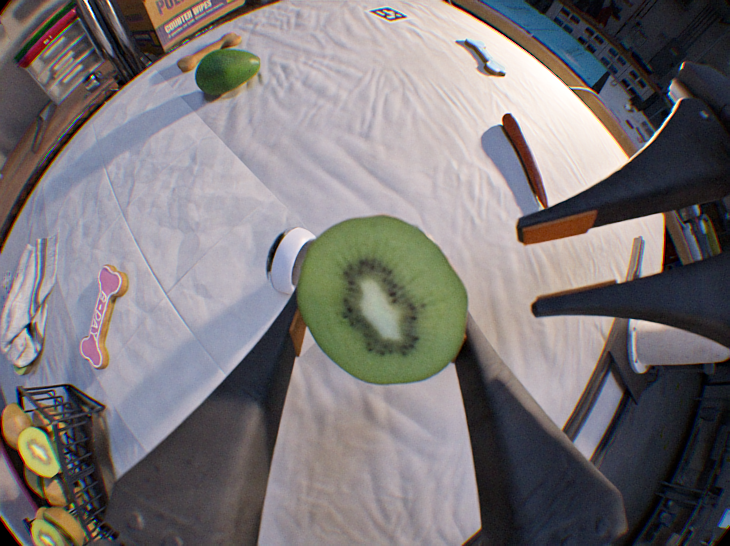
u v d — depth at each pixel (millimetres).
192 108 289
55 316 188
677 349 178
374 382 85
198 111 289
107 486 144
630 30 1542
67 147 243
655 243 379
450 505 214
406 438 232
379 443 227
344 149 299
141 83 293
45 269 195
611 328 297
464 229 295
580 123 415
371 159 300
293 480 205
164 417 198
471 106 354
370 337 80
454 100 351
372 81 337
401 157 307
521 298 285
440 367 79
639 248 329
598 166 386
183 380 213
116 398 189
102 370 193
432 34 407
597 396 248
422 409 241
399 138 314
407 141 315
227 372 224
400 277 73
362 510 204
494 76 394
